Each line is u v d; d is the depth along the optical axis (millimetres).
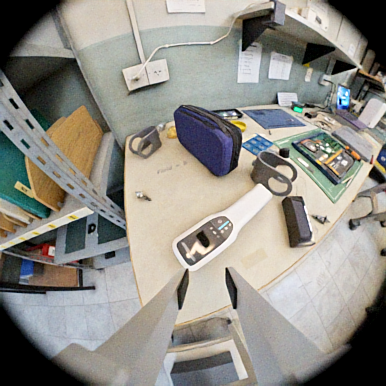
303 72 524
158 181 349
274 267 193
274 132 459
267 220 253
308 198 268
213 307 167
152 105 489
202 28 292
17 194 155
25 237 209
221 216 212
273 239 226
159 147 444
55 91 262
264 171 269
